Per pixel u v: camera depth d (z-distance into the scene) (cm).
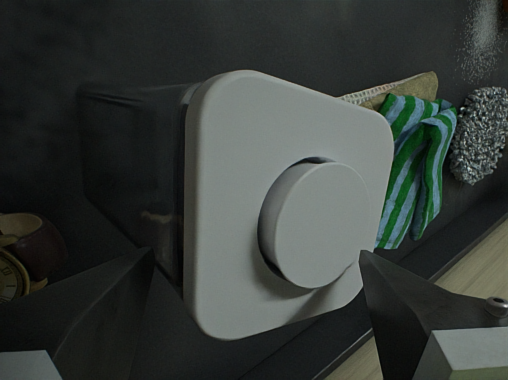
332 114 10.7
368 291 12.3
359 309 42.0
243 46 23.5
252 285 10.9
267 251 10.8
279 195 10.0
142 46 19.6
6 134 17.0
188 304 10.1
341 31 28.7
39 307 7.2
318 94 10.1
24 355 5.7
